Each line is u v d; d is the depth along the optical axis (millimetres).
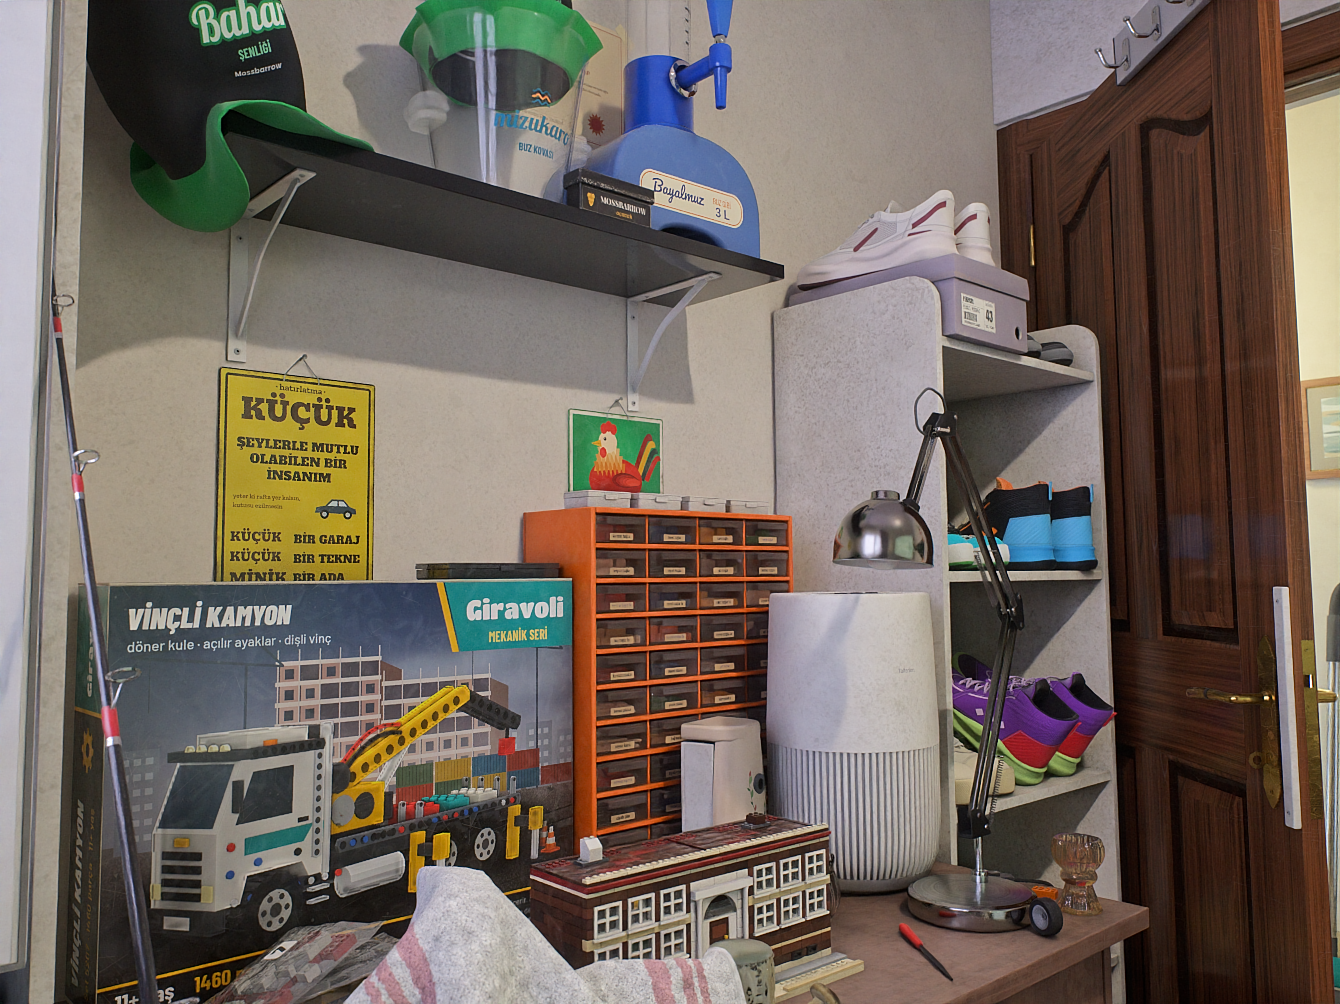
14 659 790
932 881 1415
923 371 1698
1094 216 2119
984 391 2132
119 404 1212
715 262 1530
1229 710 1655
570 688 1440
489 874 1339
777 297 1968
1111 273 2063
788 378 1909
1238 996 1638
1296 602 1504
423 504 1459
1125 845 2004
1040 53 2432
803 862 1190
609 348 1694
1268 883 1558
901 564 1369
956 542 1719
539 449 1592
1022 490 1893
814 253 2047
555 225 1363
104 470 1197
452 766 1314
